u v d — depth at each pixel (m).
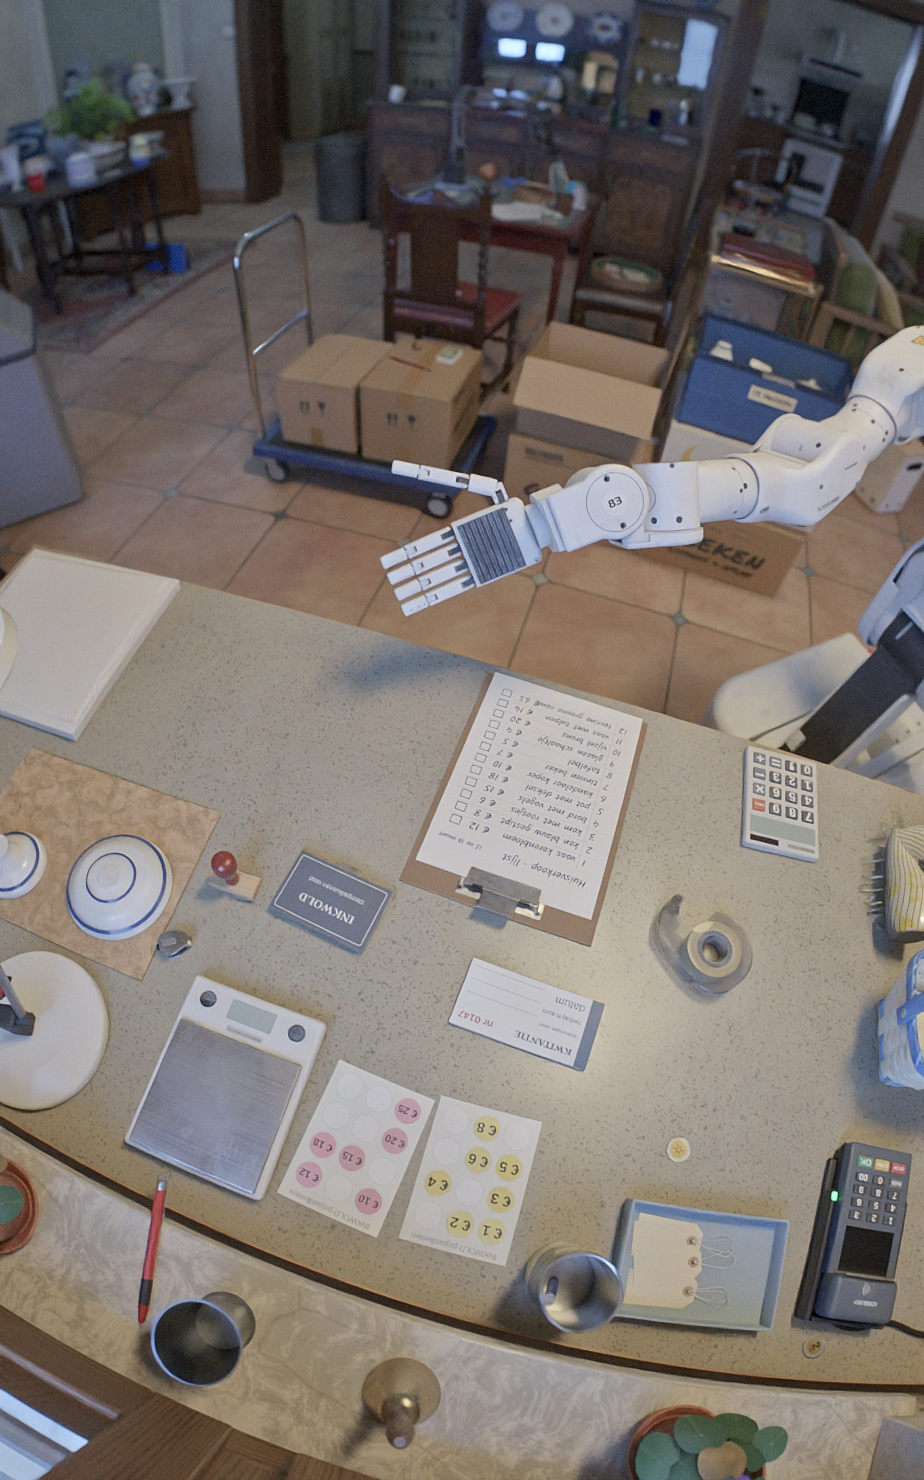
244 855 0.789
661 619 2.103
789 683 1.489
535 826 0.831
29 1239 0.473
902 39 4.307
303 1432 0.408
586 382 1.841
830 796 0.885
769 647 2.075
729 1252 0.564
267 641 0.973
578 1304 0.538
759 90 5.129
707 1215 0.588
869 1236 0.543
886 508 2.573
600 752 0.897
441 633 2.008
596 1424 0.423
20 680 0.886
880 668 1.167
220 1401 0.416
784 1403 0.426
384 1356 0.454
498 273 3.721
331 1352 0.453
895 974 0.743
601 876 0.799
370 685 0.940
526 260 3.904
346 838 0.811
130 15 3.185
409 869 0.791
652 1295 0.542
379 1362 0.451
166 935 0.712
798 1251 0.566
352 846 0.806
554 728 0.914
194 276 3.540
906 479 2.453
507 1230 0.581
